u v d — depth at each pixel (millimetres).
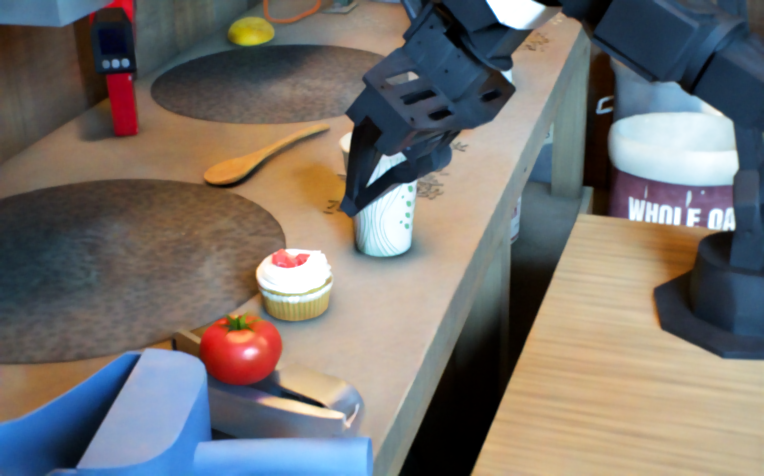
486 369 1544
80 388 728
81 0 943
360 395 783
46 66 1385
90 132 1399
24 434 746
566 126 2384
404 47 644
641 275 1376
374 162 695
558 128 2391
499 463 1037
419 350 897
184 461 637
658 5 529
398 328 930
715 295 1228
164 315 953
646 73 539
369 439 653
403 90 610
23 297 989
